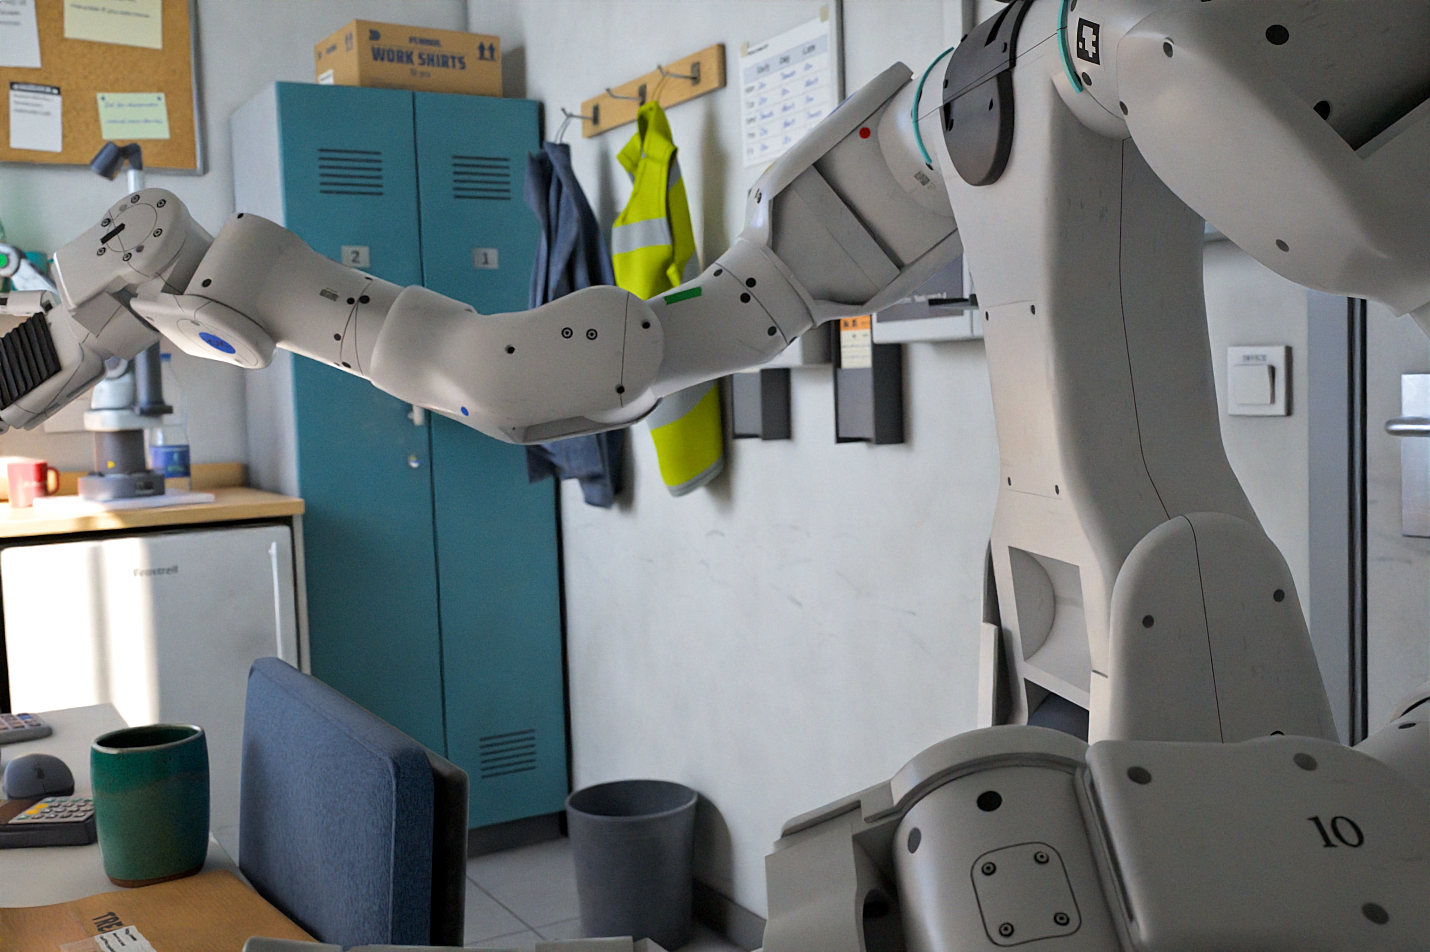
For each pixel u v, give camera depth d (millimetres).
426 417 3238
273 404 3251
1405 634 1534
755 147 2577
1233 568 789
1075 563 835
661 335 1030
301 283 1059
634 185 2649
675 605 2963
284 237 1073
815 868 465
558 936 2884
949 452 2167
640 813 2966
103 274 1067
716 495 2786
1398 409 1524
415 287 1066
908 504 2262
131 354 1124
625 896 2735
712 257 2740
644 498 3053
